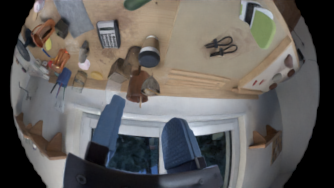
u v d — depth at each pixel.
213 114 0.618
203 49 0.342
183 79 0.568
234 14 0.190
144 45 0.272
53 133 0.315
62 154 0.253
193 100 0.642
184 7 0.204
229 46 0.303
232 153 0.565
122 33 0.290
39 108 0.324
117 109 0.059
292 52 0.163
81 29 0.230
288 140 0.436
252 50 0.299
